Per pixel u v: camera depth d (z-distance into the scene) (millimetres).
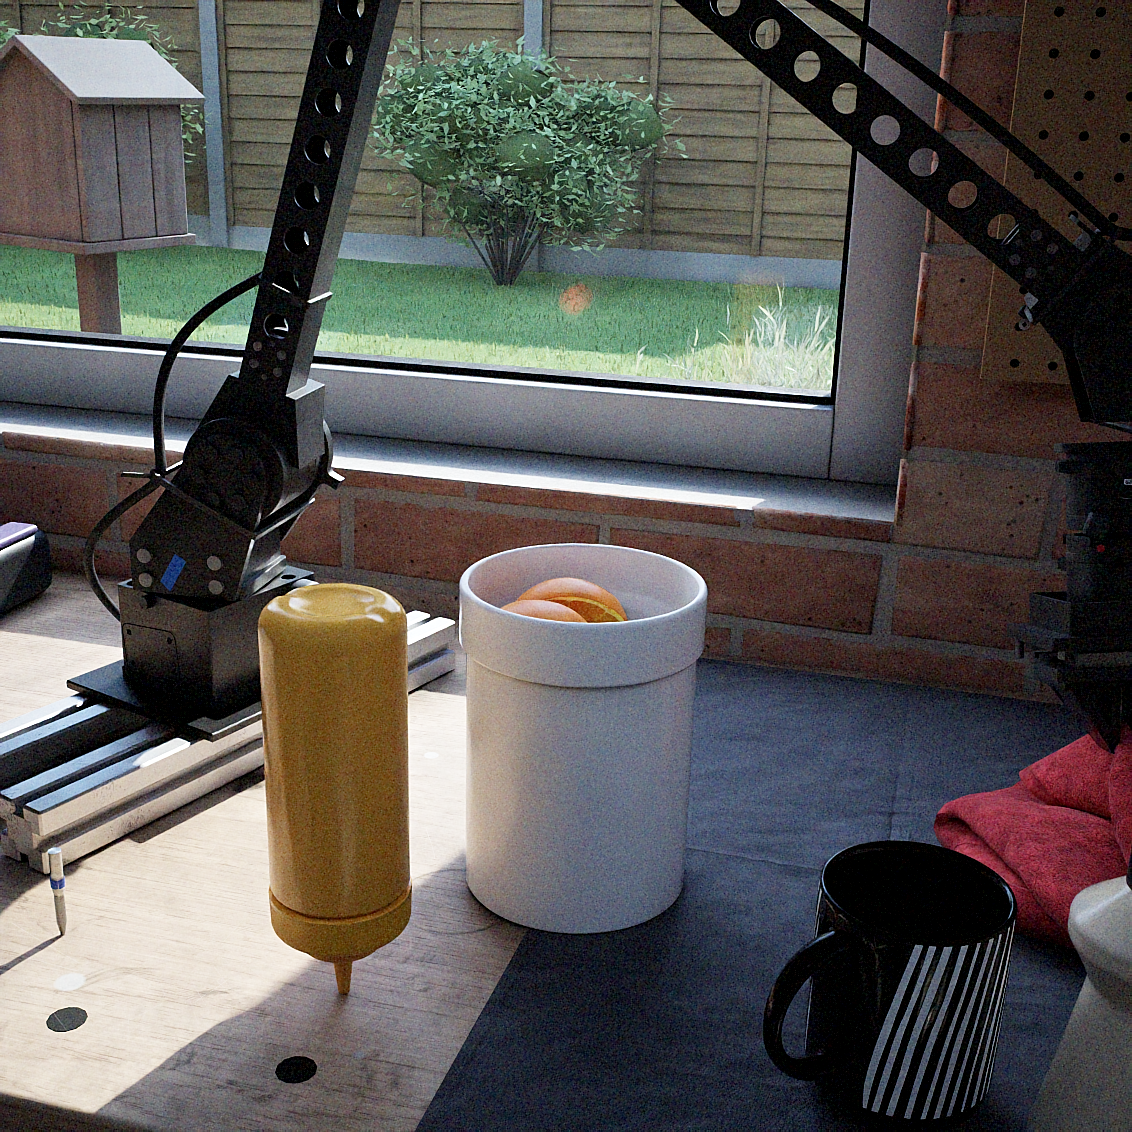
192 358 1320
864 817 884
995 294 980
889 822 880
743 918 774
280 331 881
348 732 626
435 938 752
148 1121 615
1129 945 537
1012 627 816
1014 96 940
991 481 1044
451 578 1192
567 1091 638
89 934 747
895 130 1091
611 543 1143
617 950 743
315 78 805
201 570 893
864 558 1088
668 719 735
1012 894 607
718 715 1024
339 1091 637
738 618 1135
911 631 1096
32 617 1176
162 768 856
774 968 731
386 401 1278
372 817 645
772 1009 587
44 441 1261
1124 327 734
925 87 1076
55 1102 625
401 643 636
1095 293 742
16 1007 688
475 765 759
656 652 710
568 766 723
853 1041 599
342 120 809
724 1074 652
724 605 1131
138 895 784
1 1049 658
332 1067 652
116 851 827
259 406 876
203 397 1328
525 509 1157
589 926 753
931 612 1087
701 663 1116
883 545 1084
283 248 841
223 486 871
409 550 1196
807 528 1093
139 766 842
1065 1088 573
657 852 757
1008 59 956
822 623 1113
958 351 1026
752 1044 673
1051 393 1014
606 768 724
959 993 580
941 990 578
